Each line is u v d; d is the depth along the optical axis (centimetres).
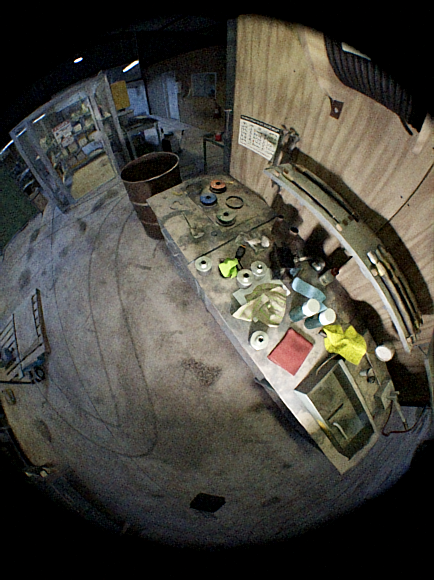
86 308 169.3
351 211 50.3
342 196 55.9
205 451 112.9
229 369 148.5
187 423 126.6
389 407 48.3
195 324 165.0
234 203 104.0
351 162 41.4
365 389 50.2
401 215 33.5
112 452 102.5
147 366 148.5
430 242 24.3
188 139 322.6
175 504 70.2
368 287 65.2
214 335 161.0
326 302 79.7
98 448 101.6
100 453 98.5
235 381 143.8
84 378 137.9
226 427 124.9
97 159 318.2
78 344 152.6
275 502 66.5
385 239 45.8
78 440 100.9
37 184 330.1
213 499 73.7
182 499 76.5
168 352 154.5
